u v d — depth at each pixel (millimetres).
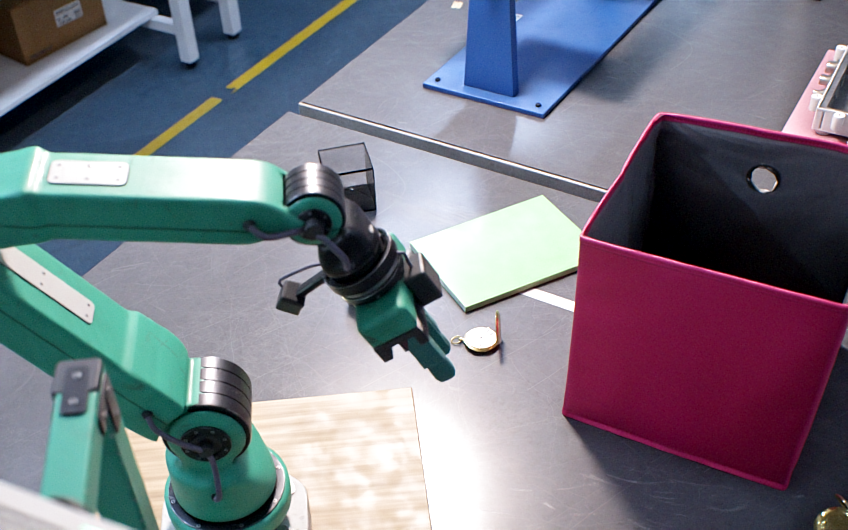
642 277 1081
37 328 911
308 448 1284
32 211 830
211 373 1023
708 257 1338
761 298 1018
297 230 847
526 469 1237
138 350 975
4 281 886
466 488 1229
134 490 752
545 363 1357
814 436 1214
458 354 1390
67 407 665
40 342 923
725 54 1844
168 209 834
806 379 1048
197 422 996
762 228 1270
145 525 778
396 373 1379
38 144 3580
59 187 833
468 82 1848
